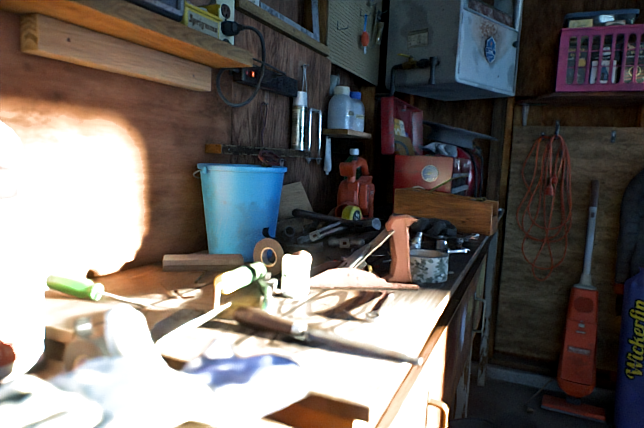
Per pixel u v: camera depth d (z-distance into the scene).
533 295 2.553
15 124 0.702
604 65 2.063
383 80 2.654
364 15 1.965
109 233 0.877
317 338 0.586
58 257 0.785
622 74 2.036
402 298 0.803
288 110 1.467
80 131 0.803
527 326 2.579
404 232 0.858
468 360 1.581
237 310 0.633
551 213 2.428
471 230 1.577
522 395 2.473
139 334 0.375
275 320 0.612
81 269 0.828
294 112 1.458
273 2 1.520
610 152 2.355
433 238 1.458
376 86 2.267
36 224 0.561
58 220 0.779
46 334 0.615
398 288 0.850
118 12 0.693
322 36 1.694
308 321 0.671
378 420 0.549
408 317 0.705
